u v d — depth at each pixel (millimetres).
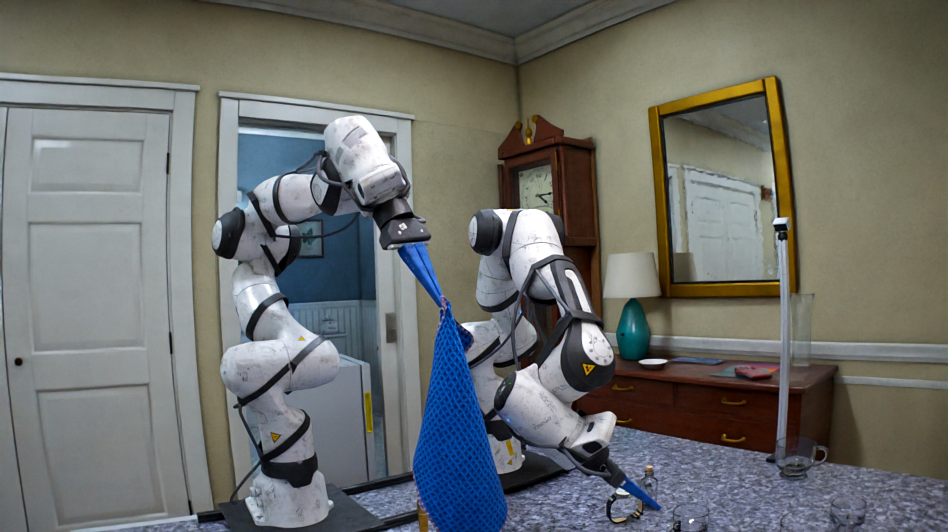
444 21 2997
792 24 2003
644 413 2205
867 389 1810
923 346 1614
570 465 873
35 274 1840
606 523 1068
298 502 1049
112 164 2047
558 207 2818
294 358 1071
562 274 977
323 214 5097
